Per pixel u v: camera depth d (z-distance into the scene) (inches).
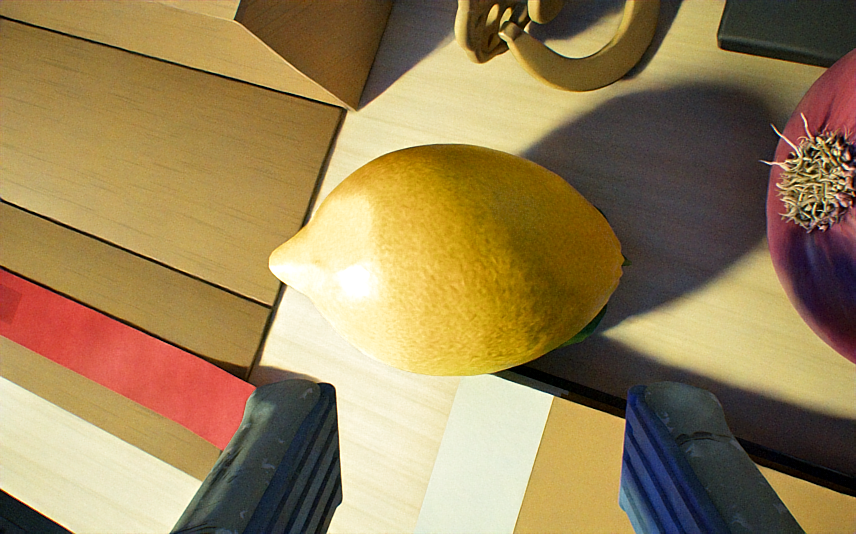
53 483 11.24
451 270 7.03
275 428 4.63
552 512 7.99
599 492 7.86
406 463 9.44
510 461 8.17
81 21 12.32
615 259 7.88
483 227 7.09
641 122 9.06
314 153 10.43
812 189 6.04
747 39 8.16
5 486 11.54
